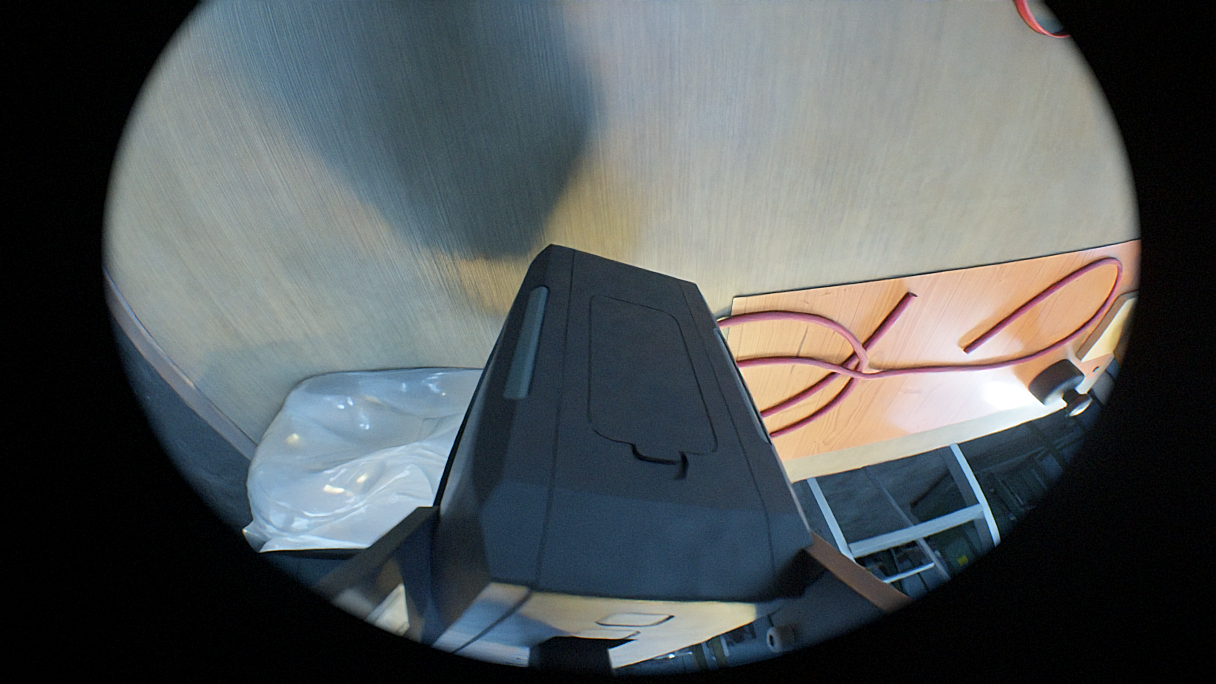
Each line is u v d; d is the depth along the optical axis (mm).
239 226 155
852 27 142
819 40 143
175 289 167
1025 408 367
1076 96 168
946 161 181
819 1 135
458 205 164
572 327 91
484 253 178
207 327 181
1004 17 143
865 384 279
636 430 70
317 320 187
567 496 55
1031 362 307
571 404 71
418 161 151
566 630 54
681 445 70
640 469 64
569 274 113
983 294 241
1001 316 258
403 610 55
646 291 119
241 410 219
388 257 173
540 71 139
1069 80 163
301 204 154
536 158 157
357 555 54
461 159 153
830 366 248
